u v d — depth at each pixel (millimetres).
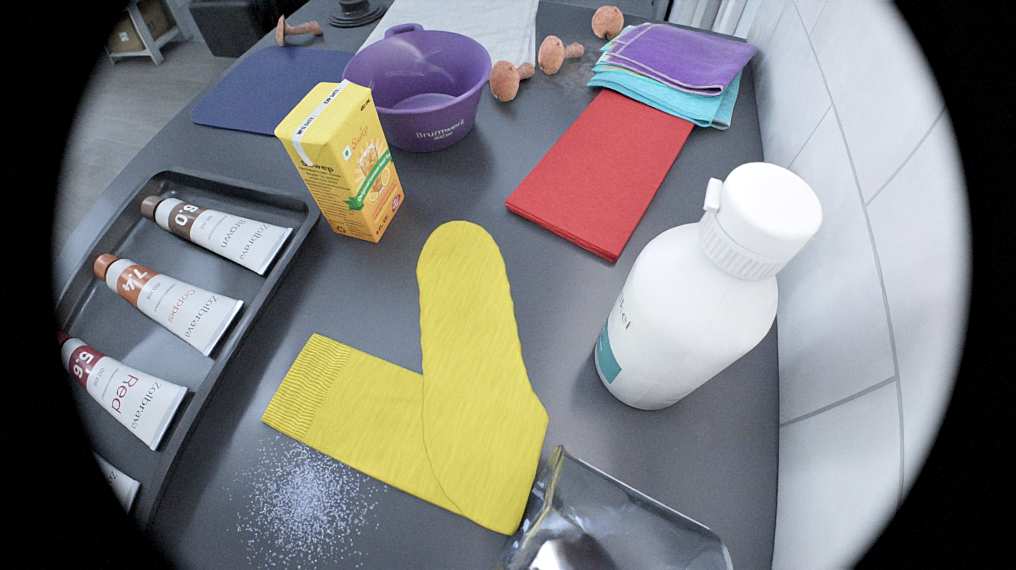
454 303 279
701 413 240
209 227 292
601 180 333
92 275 283
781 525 197
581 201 320
